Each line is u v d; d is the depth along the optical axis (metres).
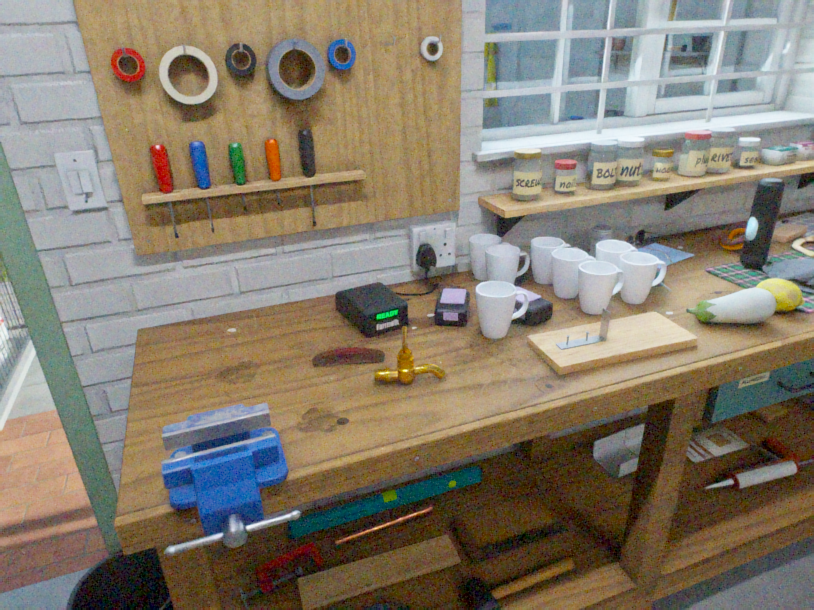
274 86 1.159
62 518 2.000
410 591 1.442
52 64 1.075
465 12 1.304
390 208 1.407
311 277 1.431
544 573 1.444
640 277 1.305
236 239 1.305
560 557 1.519
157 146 1.145
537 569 1.488
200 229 1.268
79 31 1.069
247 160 1.245
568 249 1.402
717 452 1.856
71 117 1.119
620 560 1.480
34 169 1.132
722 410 1.223
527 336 1.191
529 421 0.991
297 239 1.379
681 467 1.294
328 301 1.425
